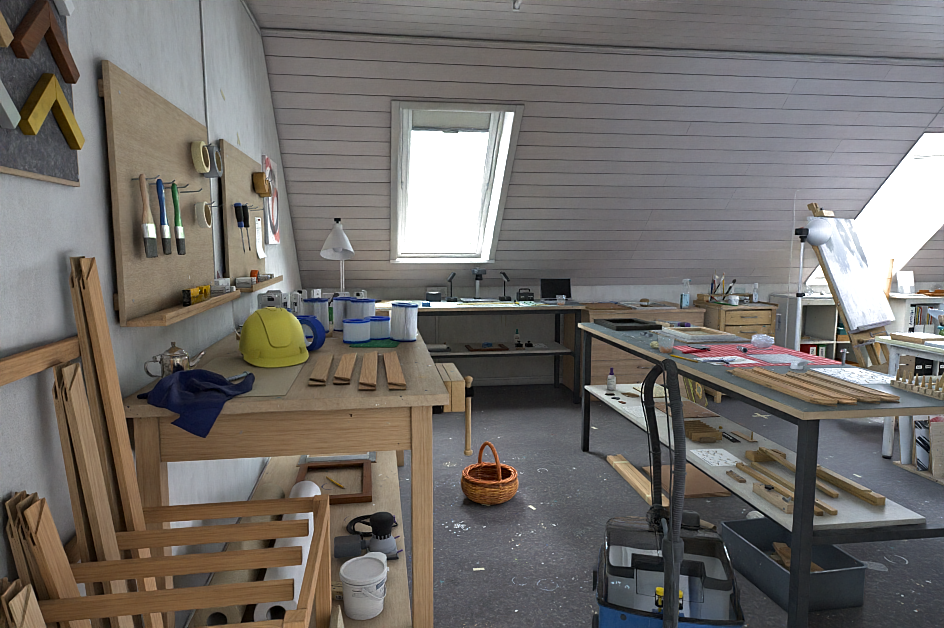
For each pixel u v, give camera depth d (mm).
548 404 4880
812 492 1827
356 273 5108
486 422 4387
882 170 4845
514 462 3587
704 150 4497
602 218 4919
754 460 2421
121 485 1301
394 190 4459
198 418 1456
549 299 5021
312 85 3779
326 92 3825
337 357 2051
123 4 1582
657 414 3088
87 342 1254
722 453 2519
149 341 1709
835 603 2158
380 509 2445
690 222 5062
